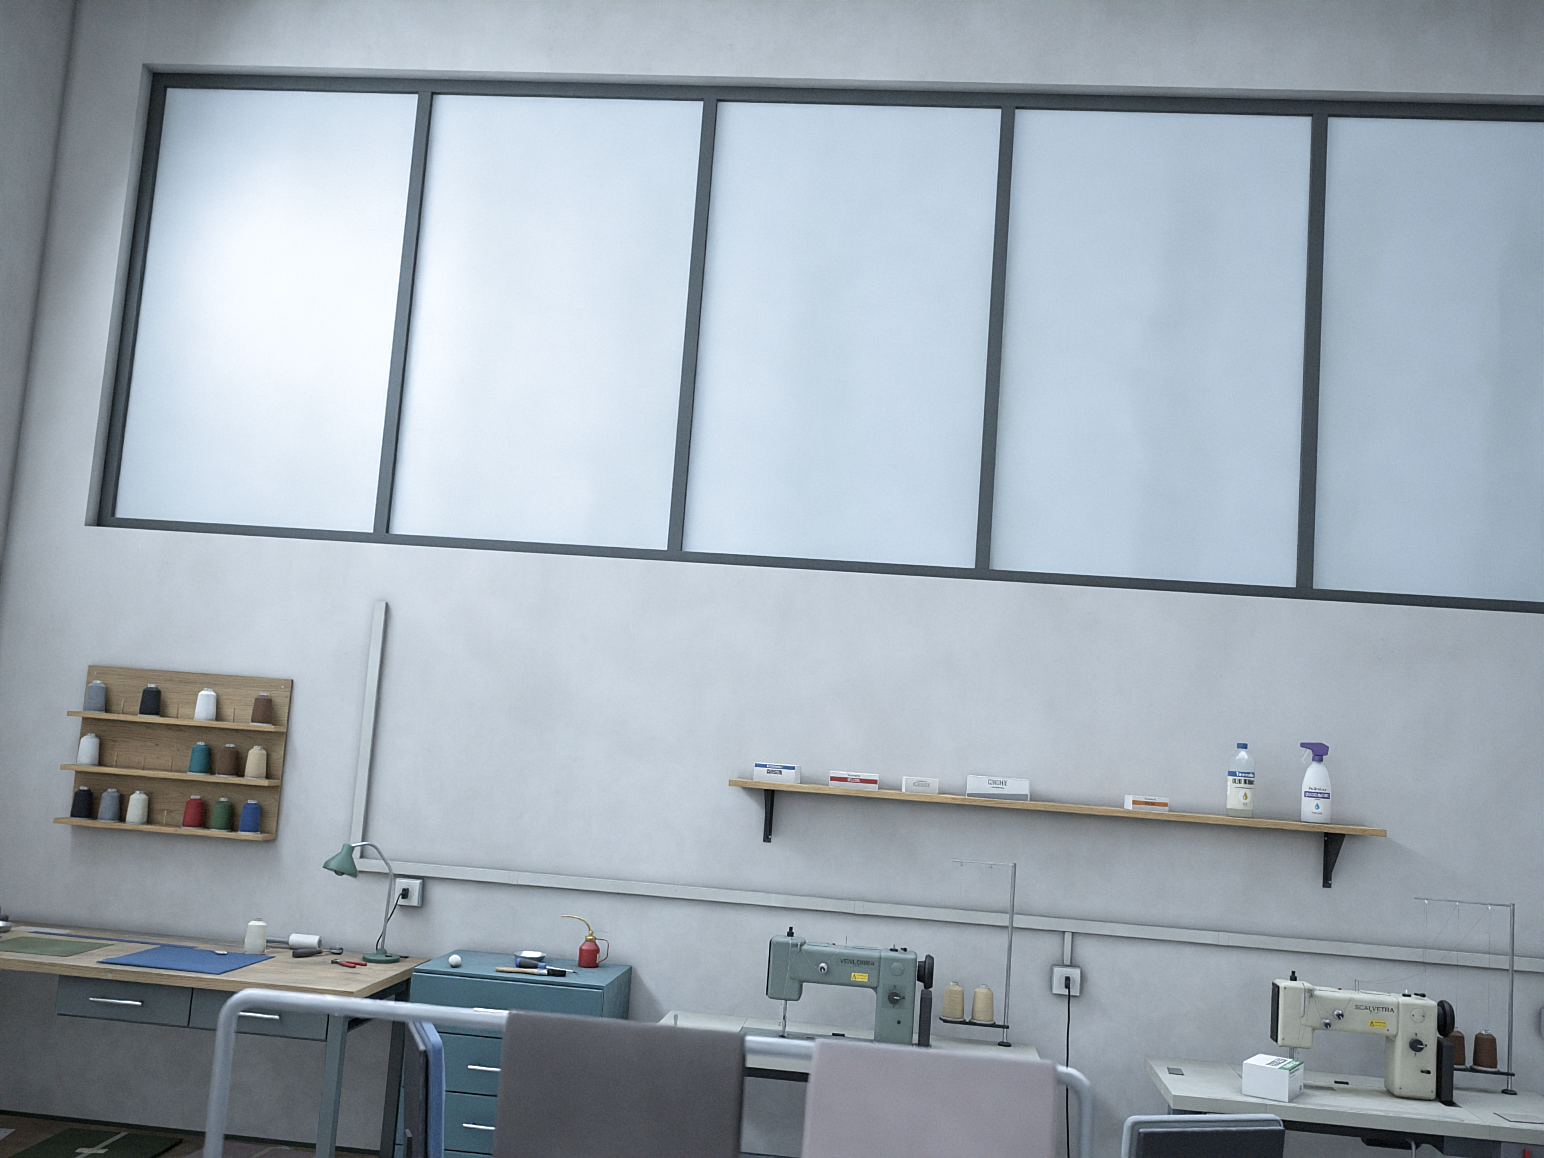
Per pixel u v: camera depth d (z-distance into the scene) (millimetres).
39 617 5473
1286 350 5218
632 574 5258
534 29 5543
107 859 5336
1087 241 5339
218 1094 2254
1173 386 5245
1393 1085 4424
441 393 5526
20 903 5351
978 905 4999
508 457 5470
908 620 5137
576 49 5516
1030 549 5230
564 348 5497
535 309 5527
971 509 5268
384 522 5461
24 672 5453
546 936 5139
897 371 5355
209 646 5391
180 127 5766
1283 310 5236
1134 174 5350
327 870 5247
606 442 5437
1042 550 5225
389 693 5300
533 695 5244
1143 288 5297
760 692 5161
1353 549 5114
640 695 5204
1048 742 5039
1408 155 5255
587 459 5437
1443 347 5163
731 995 5049
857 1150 2129
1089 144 5380
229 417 5603
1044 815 5012
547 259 5545
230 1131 5174
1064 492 5241
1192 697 5007
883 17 5406
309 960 4939
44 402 5572
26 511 5528
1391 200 5242
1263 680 4989
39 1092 5261
